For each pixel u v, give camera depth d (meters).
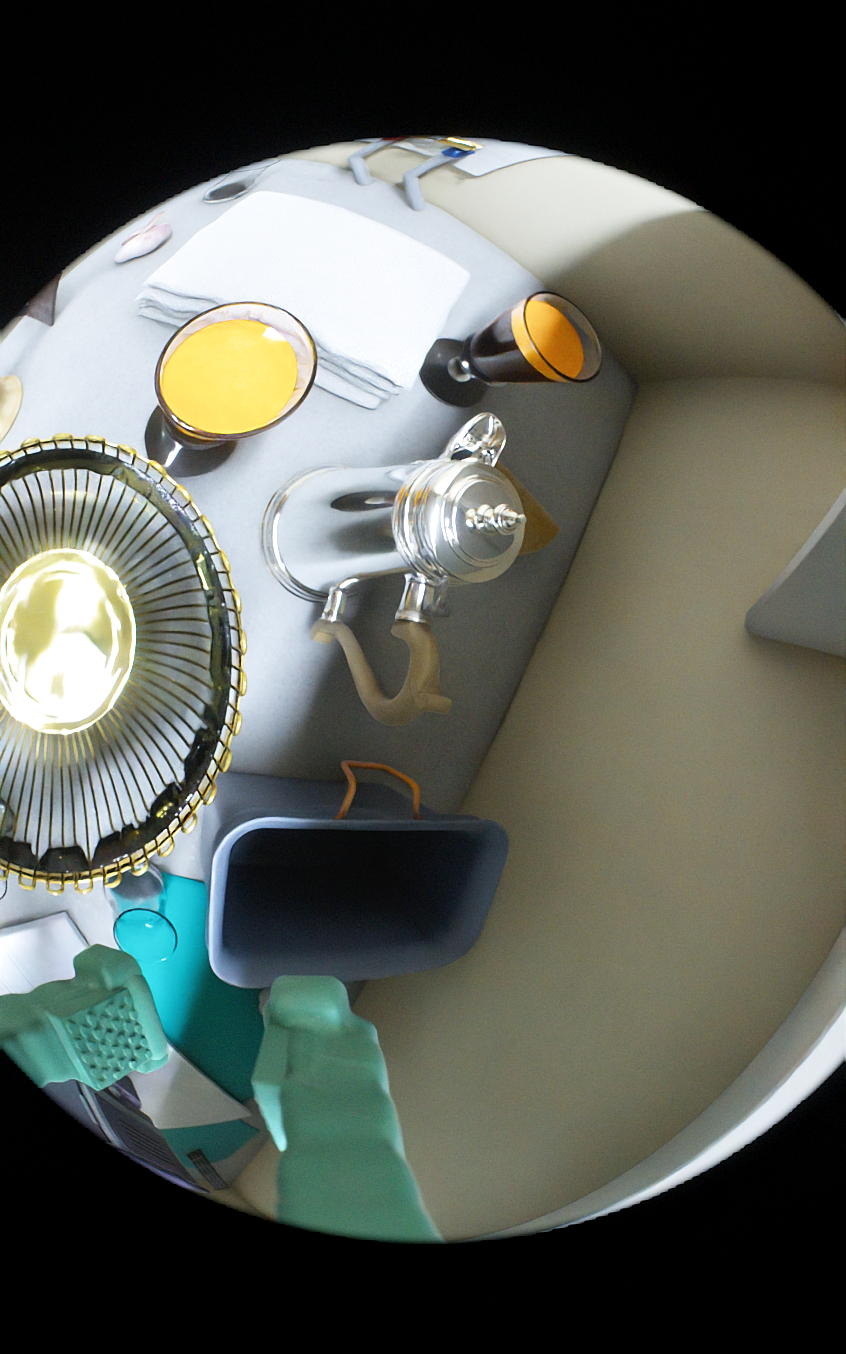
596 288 0.418
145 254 0.216
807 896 0.250
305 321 0.277
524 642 0.532
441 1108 0.374
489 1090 0.354
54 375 0.228
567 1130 0.277
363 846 0.474
